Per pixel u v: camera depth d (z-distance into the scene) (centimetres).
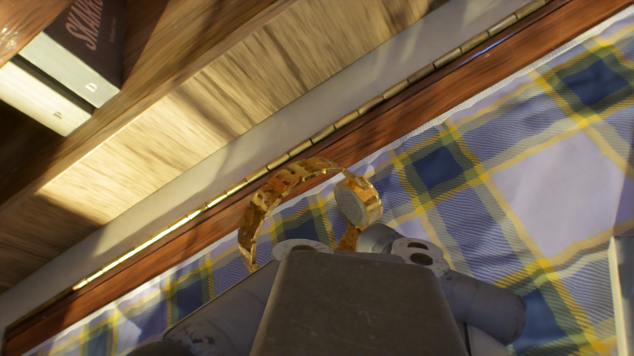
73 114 26.4
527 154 16.7
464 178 17.7
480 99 19.1
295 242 9.7
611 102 16.0
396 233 13.3
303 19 21.8
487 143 17.9
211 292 21.7
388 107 21.8
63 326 26.9
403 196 18.7
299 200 21.7
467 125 18.8
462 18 22.2
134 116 23.8
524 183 16.2
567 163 15.7
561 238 14.6
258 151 25.4
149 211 28.1
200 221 25.0
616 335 12.4
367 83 23.4
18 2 16.2
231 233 23.1
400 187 19.0
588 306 13.3
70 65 24.3
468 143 18.4
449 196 17.6
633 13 17.3
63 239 30.0
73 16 26.0
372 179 20.0
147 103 23.8
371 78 23.5
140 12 31.8
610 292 13.1
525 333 13.8
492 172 17.2
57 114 26.1
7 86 23.8
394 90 21.8
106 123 25.3
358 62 24.7
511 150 17.2
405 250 10.1
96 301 26.4
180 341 6.1
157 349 5.9
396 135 20.7
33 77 23.8
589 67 17.2
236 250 22.3
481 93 19.2
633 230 13.6
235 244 22.5
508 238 15.6
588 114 16.3
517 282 14.7
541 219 15.3
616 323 12.3
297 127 24.6
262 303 7.3
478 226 16.4
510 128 17.7
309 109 24.9
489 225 16.2
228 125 26.0
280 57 23.2
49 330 27.5
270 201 13.7
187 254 24.2
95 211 28.7
